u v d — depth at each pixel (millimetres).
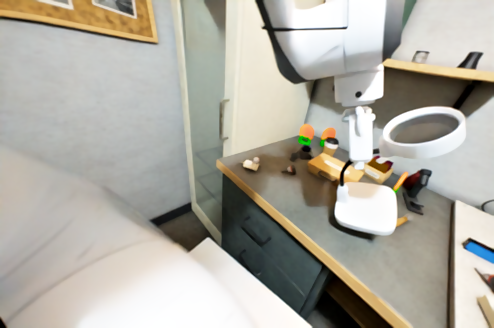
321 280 555
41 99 762
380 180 792
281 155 867
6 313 83
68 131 852
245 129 828
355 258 467
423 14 705
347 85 338
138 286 97
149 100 1012
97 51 806
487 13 613
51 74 752
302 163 836
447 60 692
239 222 790
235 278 455
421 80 752
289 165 802
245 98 750
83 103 844
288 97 945
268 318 400
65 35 735
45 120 793
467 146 715
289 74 289
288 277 647
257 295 432
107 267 102
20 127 759
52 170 84
